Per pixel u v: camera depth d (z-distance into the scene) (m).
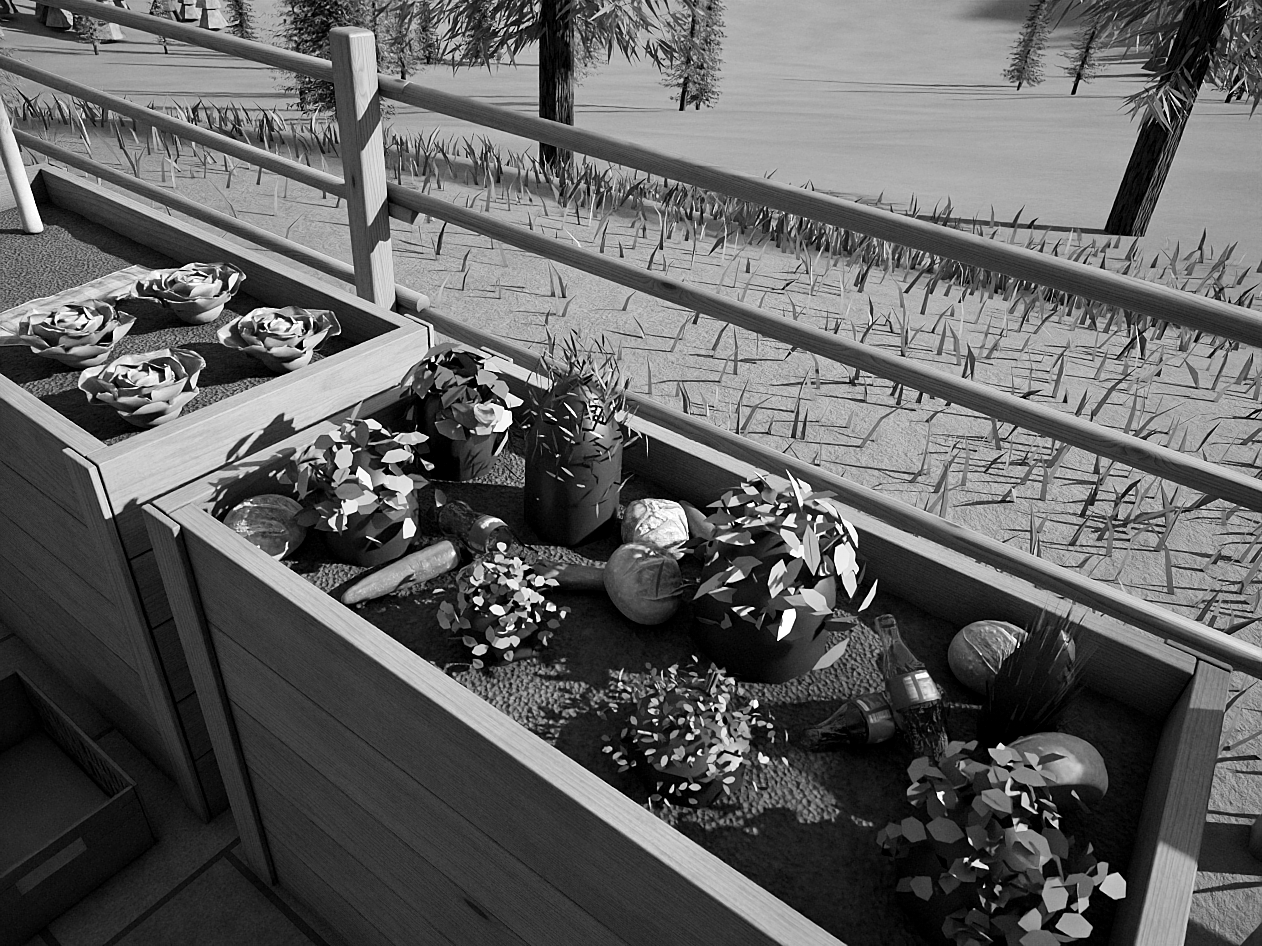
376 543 1.106
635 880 0.779
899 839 0.863
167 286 1.618
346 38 2.171
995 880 0.711
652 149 1.918
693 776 0.857
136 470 1.193
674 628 1.082
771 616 0.967
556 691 0.988
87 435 1.199
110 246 1.950
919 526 1.904
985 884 0.728
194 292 1.586
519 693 0.977
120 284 1.772
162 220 1.883
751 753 0.935
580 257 2.147
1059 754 0.836
